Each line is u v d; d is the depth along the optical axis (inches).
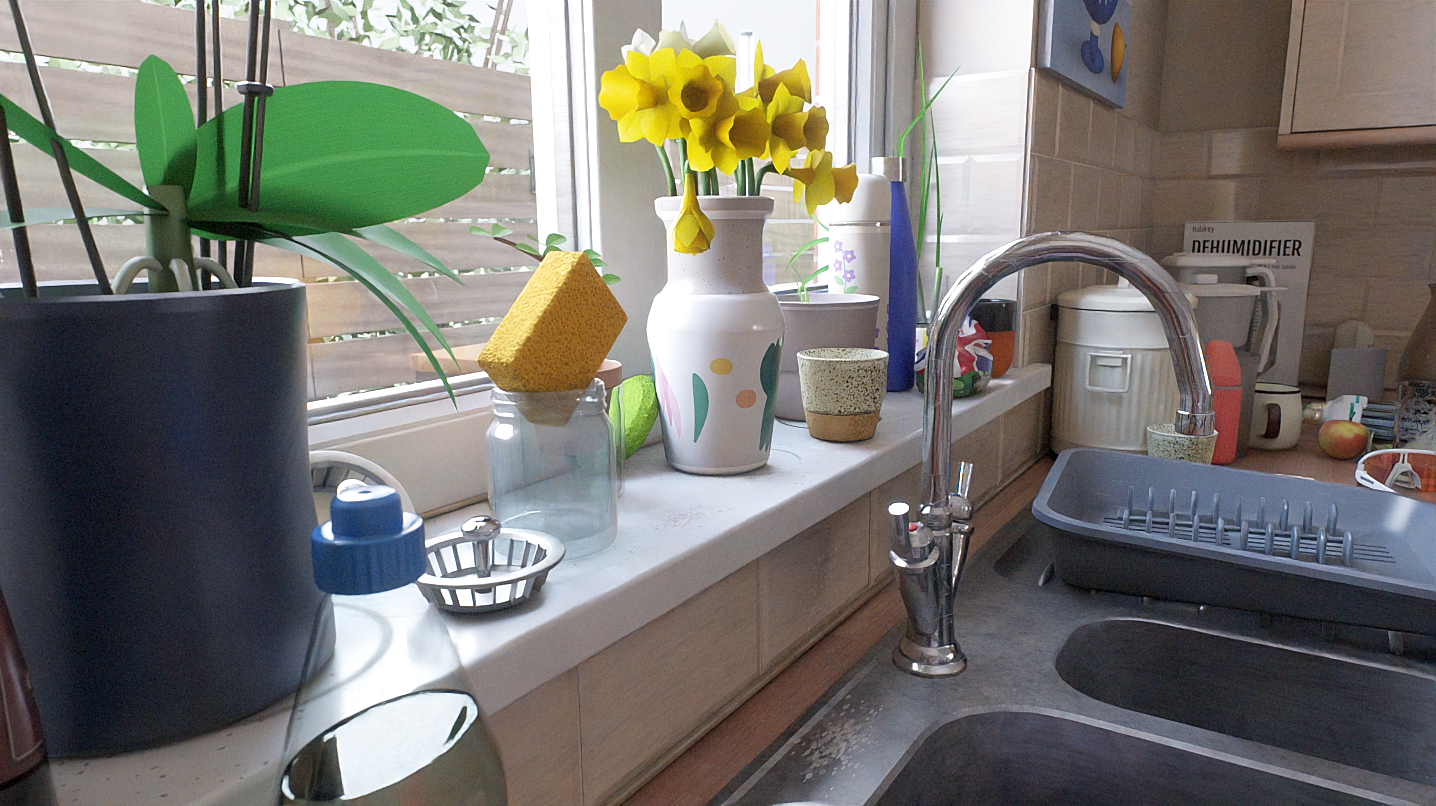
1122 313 48.18
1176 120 78.90
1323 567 29.81
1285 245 70.21
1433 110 60.03
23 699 11.27
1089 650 31.52
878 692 26.69
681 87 24.12
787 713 25.76
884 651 29.18
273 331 14.17
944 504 27.24
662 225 32.29
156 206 14.45
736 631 25.91
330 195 16.94
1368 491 39.74
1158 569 32.43
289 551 14.88
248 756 13.31
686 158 25.15
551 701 19.56
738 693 26.54
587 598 18.82
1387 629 30.14
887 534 34.87
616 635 19.50
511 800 18.82
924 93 48.49
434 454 24.17
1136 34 67.64
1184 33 77.54
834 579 31.18
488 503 25.43
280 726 14.10
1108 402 49.29
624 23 28.88
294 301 14.70
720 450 27.58
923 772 24.41
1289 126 64.25
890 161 40.30
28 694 11.41
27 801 11.36
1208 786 23.69
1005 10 45.90
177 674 13.49
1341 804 22.17
